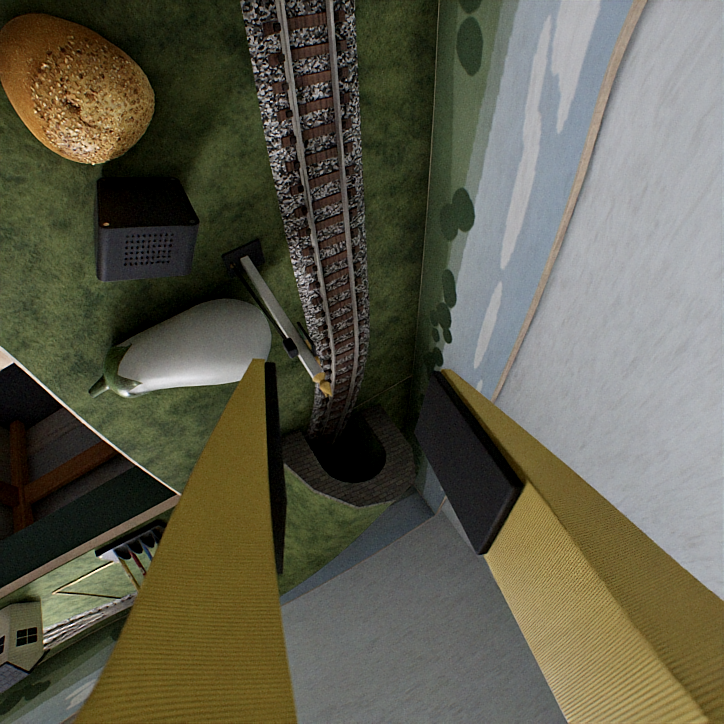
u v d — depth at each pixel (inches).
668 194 8.15
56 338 10.89
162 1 6.46
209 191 10.98
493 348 17.68
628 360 12.27
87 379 12.89
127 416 15.54
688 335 9.54
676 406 10.94
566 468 2.13
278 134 10.69
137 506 23.19
